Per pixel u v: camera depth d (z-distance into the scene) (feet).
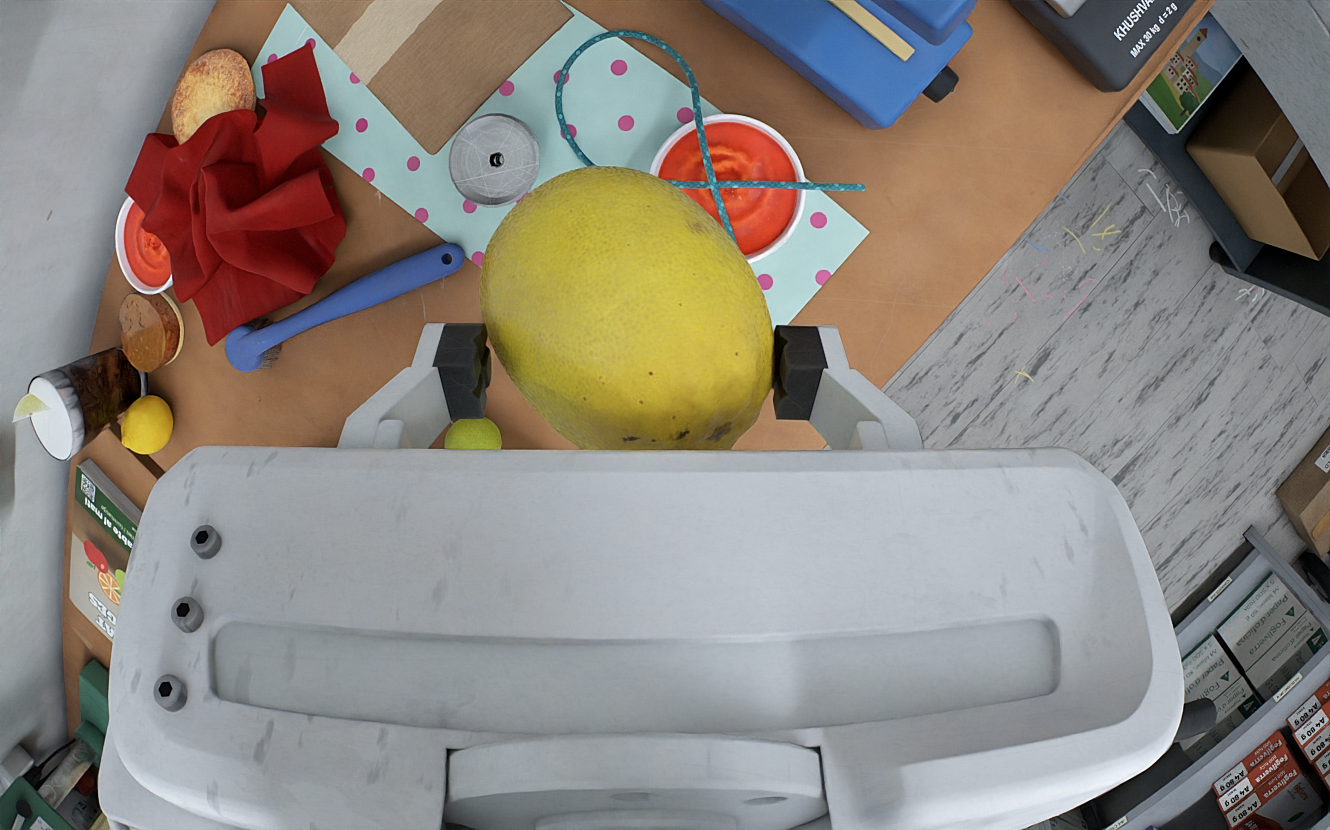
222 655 0.314
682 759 0.263
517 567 0.364
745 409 0.531
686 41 1.442
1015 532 0.398
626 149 1.547
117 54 1.254
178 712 0.279
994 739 0.290
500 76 1.489
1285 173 3.351
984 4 1.329
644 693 0.332
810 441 1.779
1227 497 4.785
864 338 1.667
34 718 2.634
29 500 1.972
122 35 1.221
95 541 2.166
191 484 0.375
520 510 0.388
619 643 0.347
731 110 1.496
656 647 0.349
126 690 0.279
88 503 2.090
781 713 0.329
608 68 1.476
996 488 0.419
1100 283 4.309
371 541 0.365
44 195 1.310
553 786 0.255
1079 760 0.273
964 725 0.311
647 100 1.499
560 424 0.540
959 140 1.464
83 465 2.055
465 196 1.530
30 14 0.853
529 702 0.323
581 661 0.341
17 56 0.900
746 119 1.371
